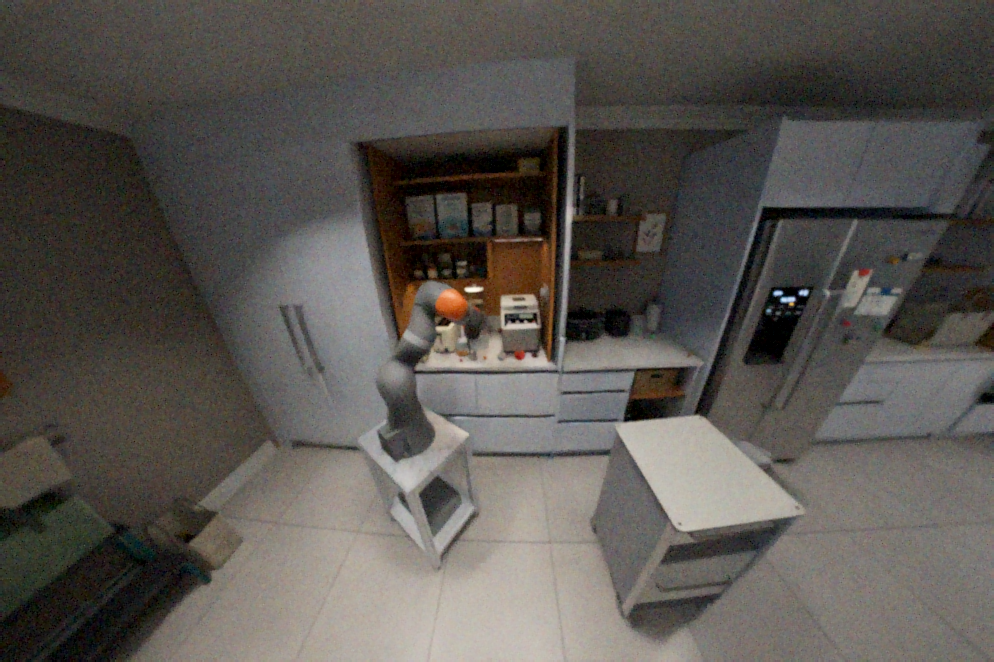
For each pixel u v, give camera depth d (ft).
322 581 3.614
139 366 3.683
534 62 3.049
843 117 4.268
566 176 3.373
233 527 4.334
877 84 3.329
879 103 3.854
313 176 3.627
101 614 2.660
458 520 4.160
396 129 3.430
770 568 3.465
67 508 2.590
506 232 4.914
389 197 4.224
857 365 3.981
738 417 4.546
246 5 1.996
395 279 4.507
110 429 3.324
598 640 2.949
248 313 4.639
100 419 3.232
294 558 3.900
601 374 4.780
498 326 6.544
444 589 3.544
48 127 2.795
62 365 2.922
